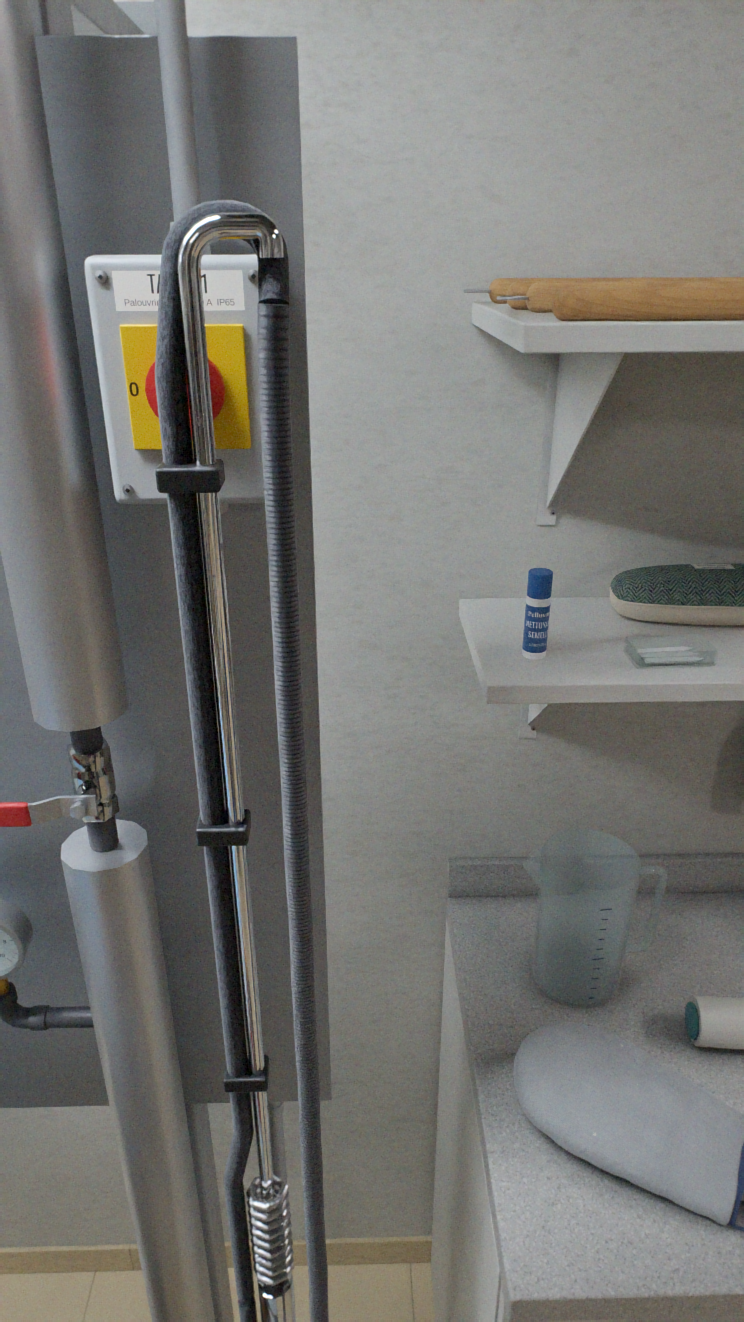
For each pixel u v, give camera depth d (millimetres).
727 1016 997
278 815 716
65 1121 1470
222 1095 860
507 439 992
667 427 990
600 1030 970
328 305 926
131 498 518
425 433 986
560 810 1217
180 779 699
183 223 362
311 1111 550
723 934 1188
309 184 876
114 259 463
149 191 519
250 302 473
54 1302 1595
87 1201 1563
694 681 865
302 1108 550
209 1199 958
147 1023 709
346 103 847
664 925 1204
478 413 978
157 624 640
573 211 892
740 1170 857
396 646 1101
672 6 820
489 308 825
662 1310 789
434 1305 1572
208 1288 907
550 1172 883
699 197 890
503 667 895
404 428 983
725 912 1228
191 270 360
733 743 1176
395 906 1285
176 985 795
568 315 670
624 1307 785
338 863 1248
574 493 1021
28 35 438
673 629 983
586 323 659
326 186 877
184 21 457
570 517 1033
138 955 679
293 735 446
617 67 840
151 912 681
